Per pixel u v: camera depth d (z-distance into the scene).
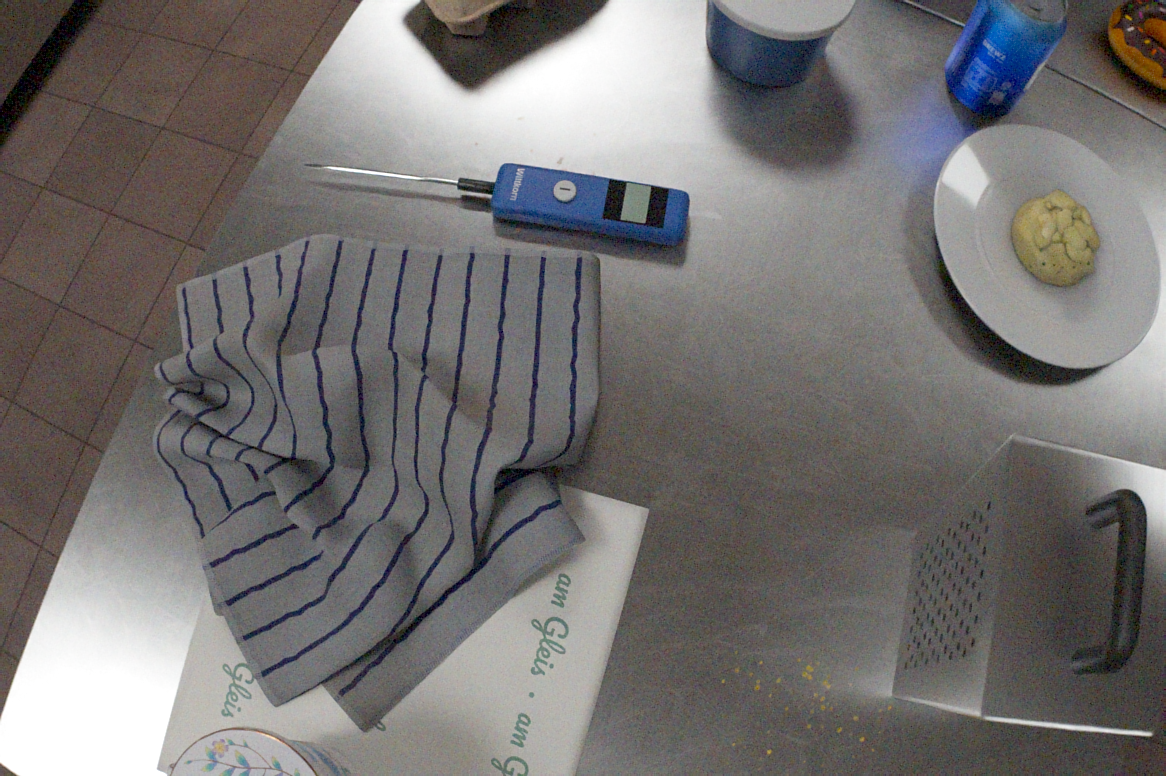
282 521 0.545
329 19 1.733
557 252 0.600
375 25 0.673
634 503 0.571
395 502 0.564
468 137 0.643
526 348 0.592
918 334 0.608
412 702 0.533
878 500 0.575
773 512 0.571
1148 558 0.394
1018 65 0.589
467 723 0.530
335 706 0.530
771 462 0.581
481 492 0.514
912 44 0.681
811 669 0.543
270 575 0.538
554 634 0.547
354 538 0.530
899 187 0.641
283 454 0.543
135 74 1.696
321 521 0.534
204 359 0.546
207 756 0.398
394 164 0.636
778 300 0.612
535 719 0.532
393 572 0.528
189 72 1.695
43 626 0.536
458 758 0.524
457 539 0.548
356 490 0.565
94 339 1.526
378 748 0.524
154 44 1.719
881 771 0.526
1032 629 0.385
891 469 0.581
